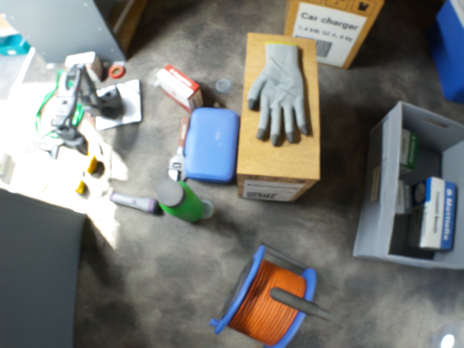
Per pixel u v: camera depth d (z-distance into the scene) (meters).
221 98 0.951
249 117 0.609
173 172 0.880
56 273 0.691
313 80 0.629
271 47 0.633
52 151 0.691
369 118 0.927
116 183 0.888
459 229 0.690
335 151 0.901
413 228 0.785
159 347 0.764
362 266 0.812
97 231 0.852
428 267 0.785
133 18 1.011
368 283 0.798
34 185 0.892
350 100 0.944
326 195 0.868
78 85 0.702
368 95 0.949
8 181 0.897
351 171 0.884
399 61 0.987
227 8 1.050
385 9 1.057
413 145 0.771
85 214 0.854
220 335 0.773
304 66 0.638
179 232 0.850
